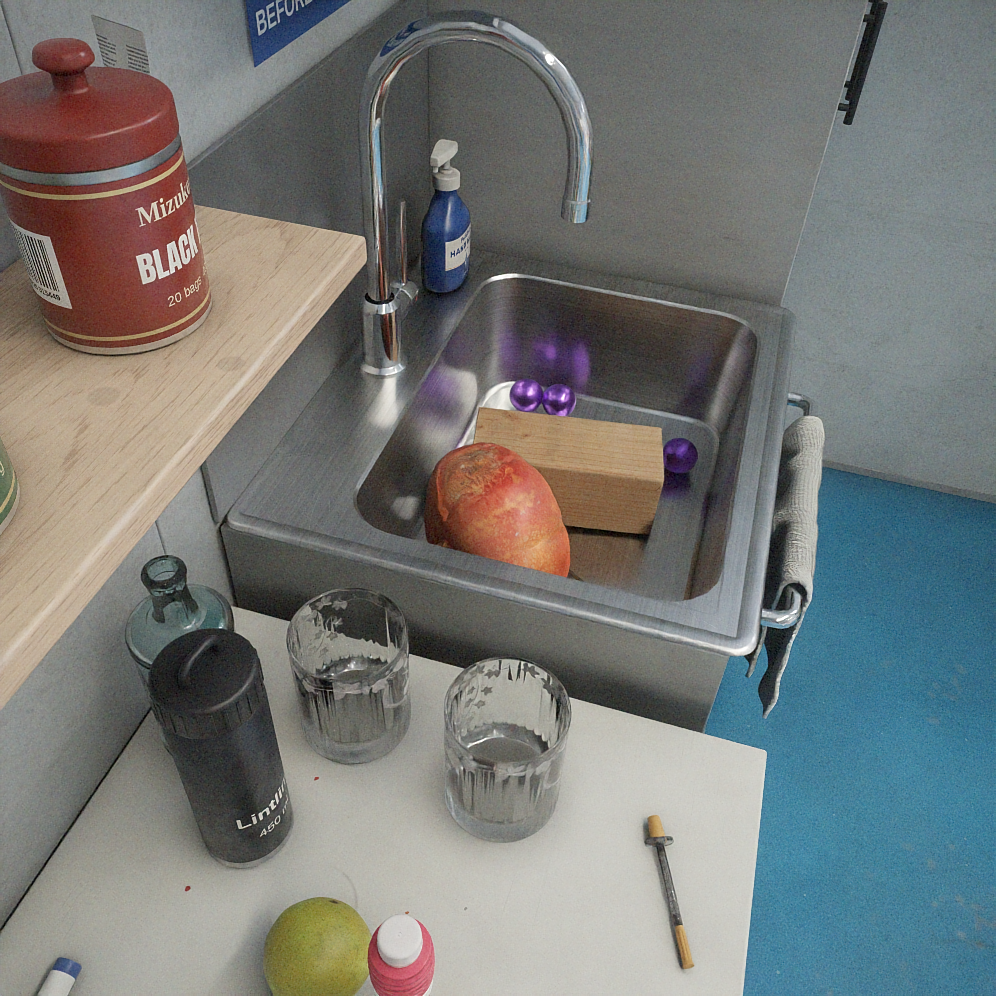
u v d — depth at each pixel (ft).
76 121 1.296
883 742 5.475
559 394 3.814
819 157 3.316
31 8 1.627
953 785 5.291
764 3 3.052
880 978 4.519
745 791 2.444
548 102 3.463
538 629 2.587
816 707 5.632
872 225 5.947
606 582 3.258
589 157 2.565
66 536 1.221
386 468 3.030
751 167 3.406
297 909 1.978
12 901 2.173
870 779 5.296
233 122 2.325
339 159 2.902
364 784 2.413
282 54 2.479
